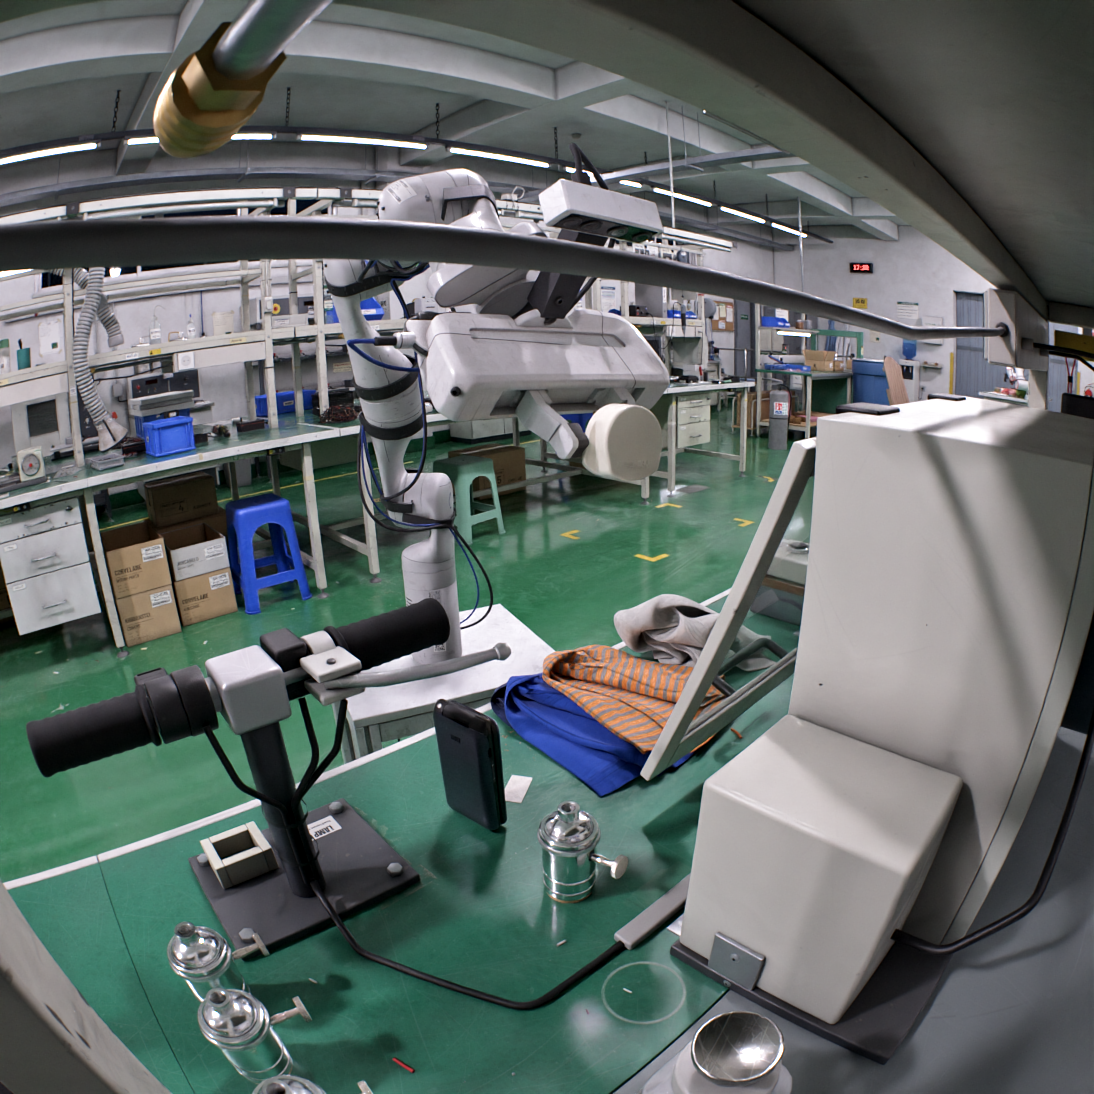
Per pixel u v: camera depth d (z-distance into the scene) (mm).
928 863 291
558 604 3014
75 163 4113
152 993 302
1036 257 531
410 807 527
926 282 9544
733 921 326
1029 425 353
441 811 523
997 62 153
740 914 321
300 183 5746
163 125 117
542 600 3064
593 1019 321
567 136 6277
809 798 300
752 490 5016
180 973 275
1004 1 105
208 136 121
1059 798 434
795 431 8084
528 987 348
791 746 345
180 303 5284
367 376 907
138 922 362
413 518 1085
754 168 6321
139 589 2576
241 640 2682
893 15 146
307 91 4270
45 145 2944
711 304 10019
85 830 1425
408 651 443
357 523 3882
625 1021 318
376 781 561
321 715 2126
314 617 2922
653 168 5653
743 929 321
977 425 332
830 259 10815
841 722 360
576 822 409
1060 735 522
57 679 2245
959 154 283
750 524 4134
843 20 161
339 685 382
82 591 2320
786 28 179
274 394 3180
